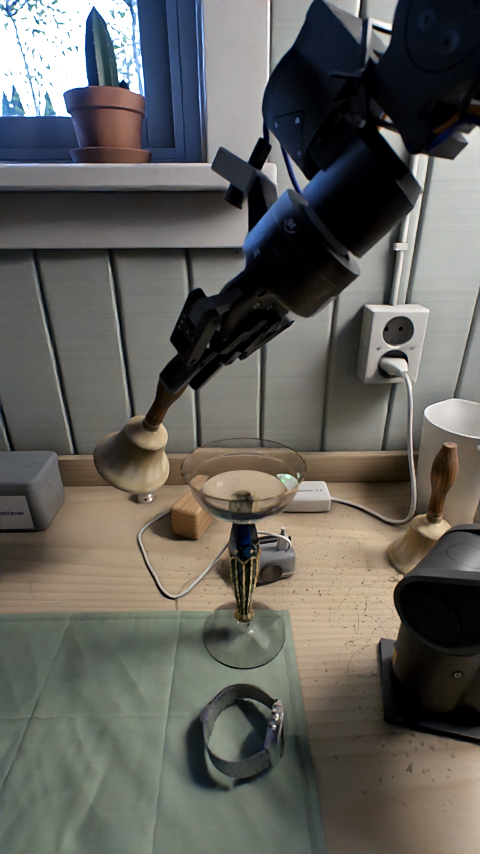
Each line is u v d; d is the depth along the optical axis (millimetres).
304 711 368
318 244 268
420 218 531
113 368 608
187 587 492
